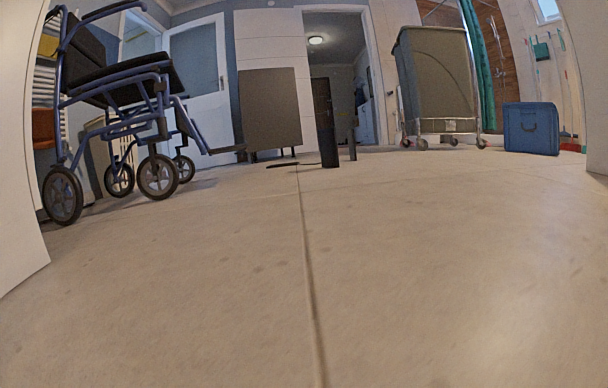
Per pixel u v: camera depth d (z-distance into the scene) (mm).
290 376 82
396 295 129
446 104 1209
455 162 691
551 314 69
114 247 255
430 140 2316
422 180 451
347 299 133
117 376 67
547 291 85
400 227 230
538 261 116
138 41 2114
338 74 5887
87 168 1115
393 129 2788
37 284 133
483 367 63
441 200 301
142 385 67
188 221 349
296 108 1841
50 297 117
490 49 2055
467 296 111
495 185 344
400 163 773
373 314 116
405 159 895
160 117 562
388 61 2531
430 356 80
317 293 143
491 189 322
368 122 4703
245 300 141
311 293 146
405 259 168
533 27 1181
